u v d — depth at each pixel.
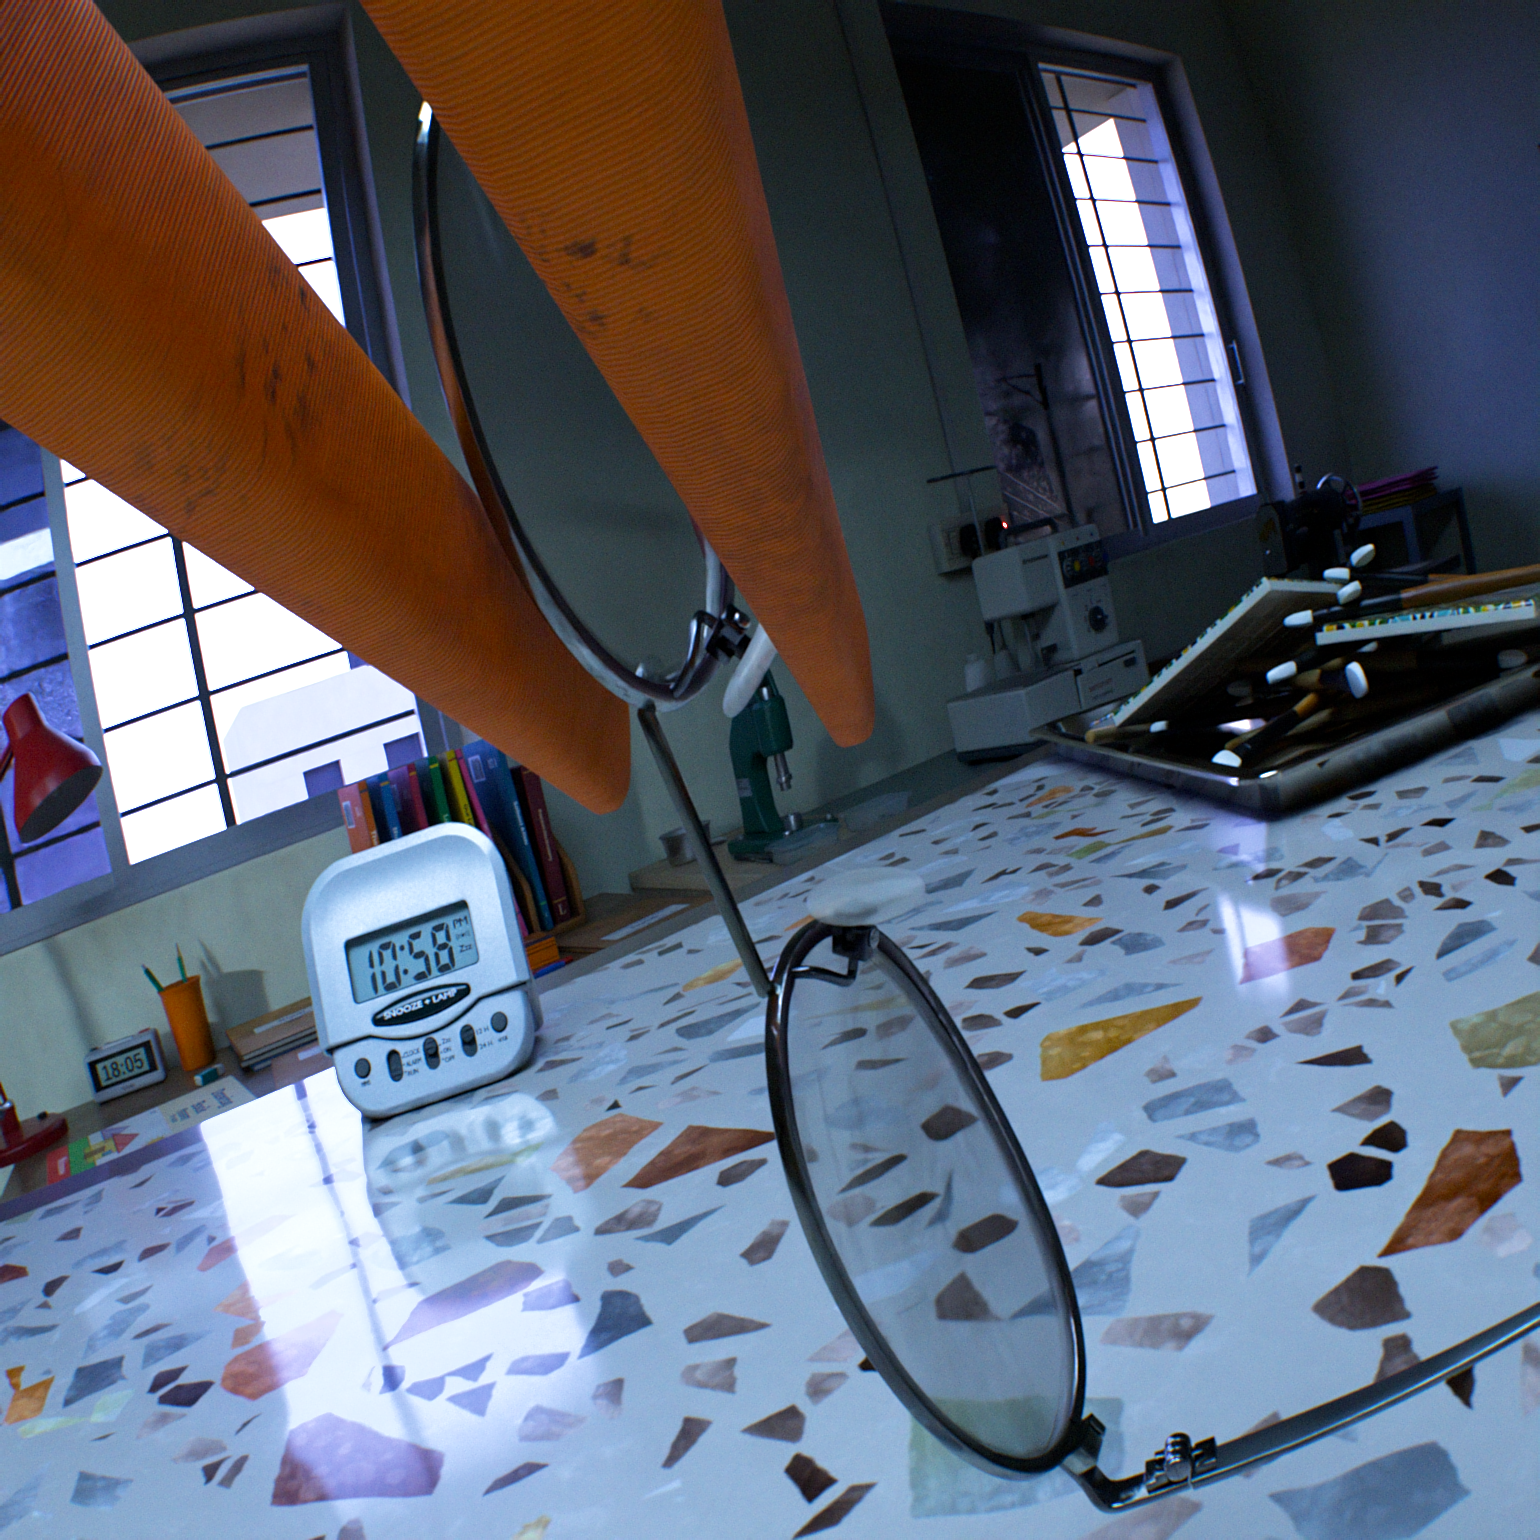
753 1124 0.309
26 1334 0.270
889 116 2.268
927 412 2.265
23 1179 1.055
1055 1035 0.299
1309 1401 0.135
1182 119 2.949
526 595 0.086
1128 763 0.575
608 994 0.499
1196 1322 0.164
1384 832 0.351
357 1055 0.412
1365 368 3.058
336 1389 0.220
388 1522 0.171
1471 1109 0.182
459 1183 0.326
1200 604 2.700
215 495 0.058
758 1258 0.235
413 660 0.075
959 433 2.306
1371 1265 0.156
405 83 1.721
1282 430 2.974
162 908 1.486
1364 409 3.099
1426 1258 0.150
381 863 0.434
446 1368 0.221
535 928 1.575
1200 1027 0.269
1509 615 0.392
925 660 2.225
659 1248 0.253
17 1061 1.348
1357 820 0.375
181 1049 1.399
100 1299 0.291
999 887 0.464
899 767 2.178
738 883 1.544
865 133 2.230
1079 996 0.320
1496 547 2.808
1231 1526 0.120
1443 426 2.873
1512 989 0.215
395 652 0.074
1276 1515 0.118
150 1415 0.218
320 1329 0.250
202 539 0.061
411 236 1.725
